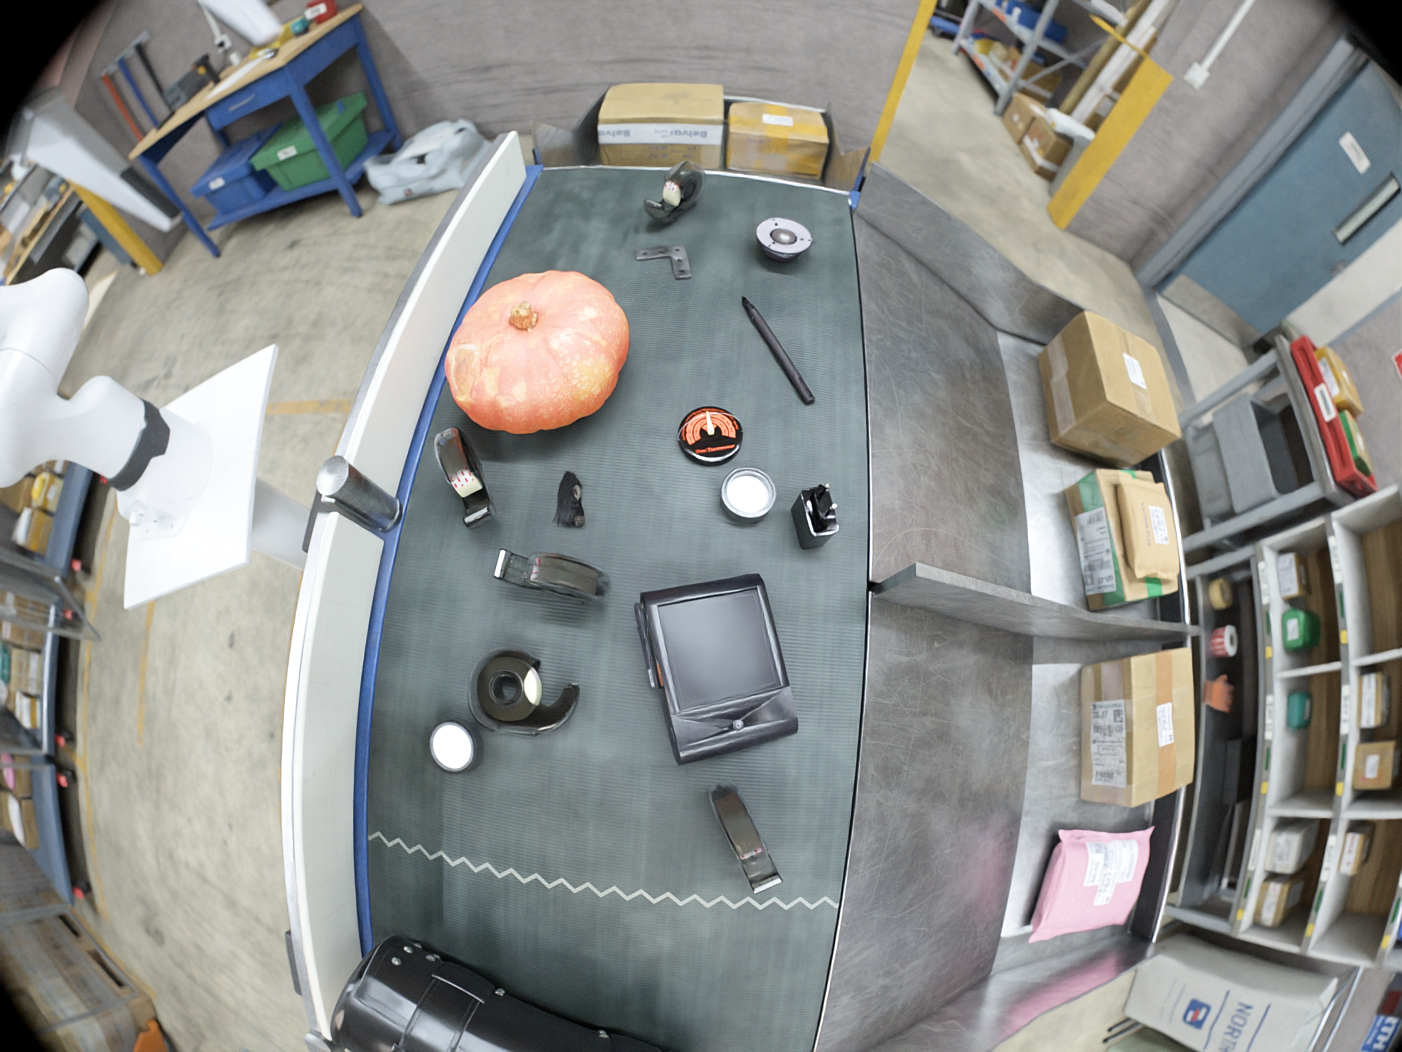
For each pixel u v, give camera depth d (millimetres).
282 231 1539
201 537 448
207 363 1342
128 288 1449
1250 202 1026
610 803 417
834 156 763
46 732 674
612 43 1287
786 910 402
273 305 1423
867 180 565
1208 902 1062
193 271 1475
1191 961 854
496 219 539
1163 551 589
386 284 1461
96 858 740
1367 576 686
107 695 966
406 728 414
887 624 494
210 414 489
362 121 1342
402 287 1459
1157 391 631
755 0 1088
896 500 533
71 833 719
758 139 771
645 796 421
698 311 545
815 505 437
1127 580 612
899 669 494
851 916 414
